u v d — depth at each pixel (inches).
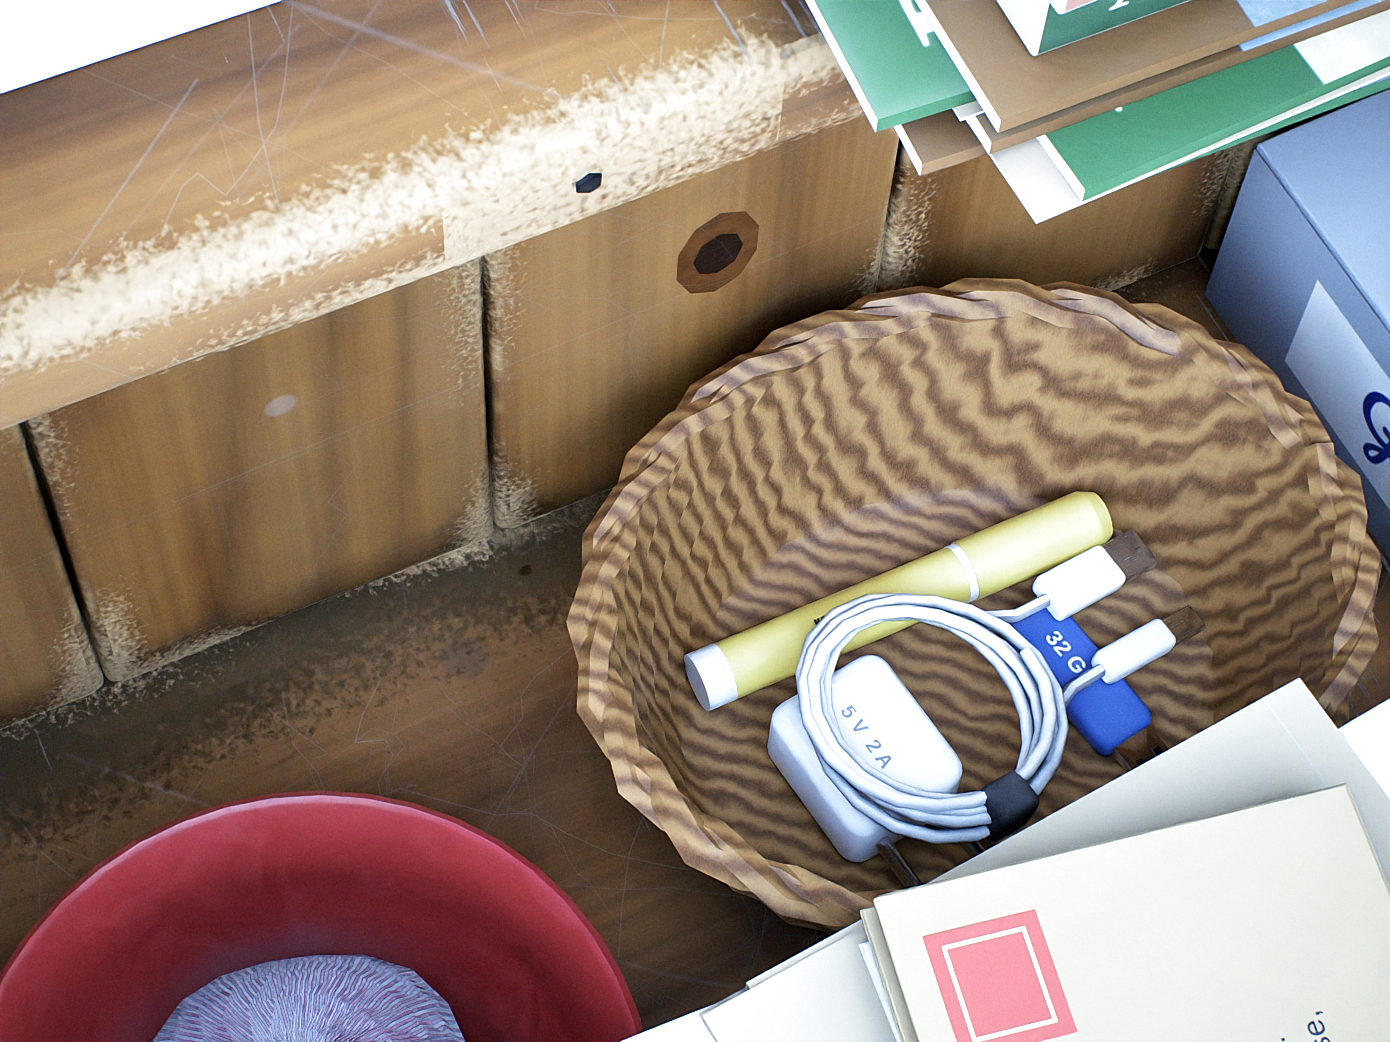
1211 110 16.86
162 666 30.97
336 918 28.73
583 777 30.53
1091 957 24.62
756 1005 25.07
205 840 27.75
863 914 24.96
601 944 27.14
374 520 30.34
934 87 16.53
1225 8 16.72
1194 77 16.93
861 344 30.03
